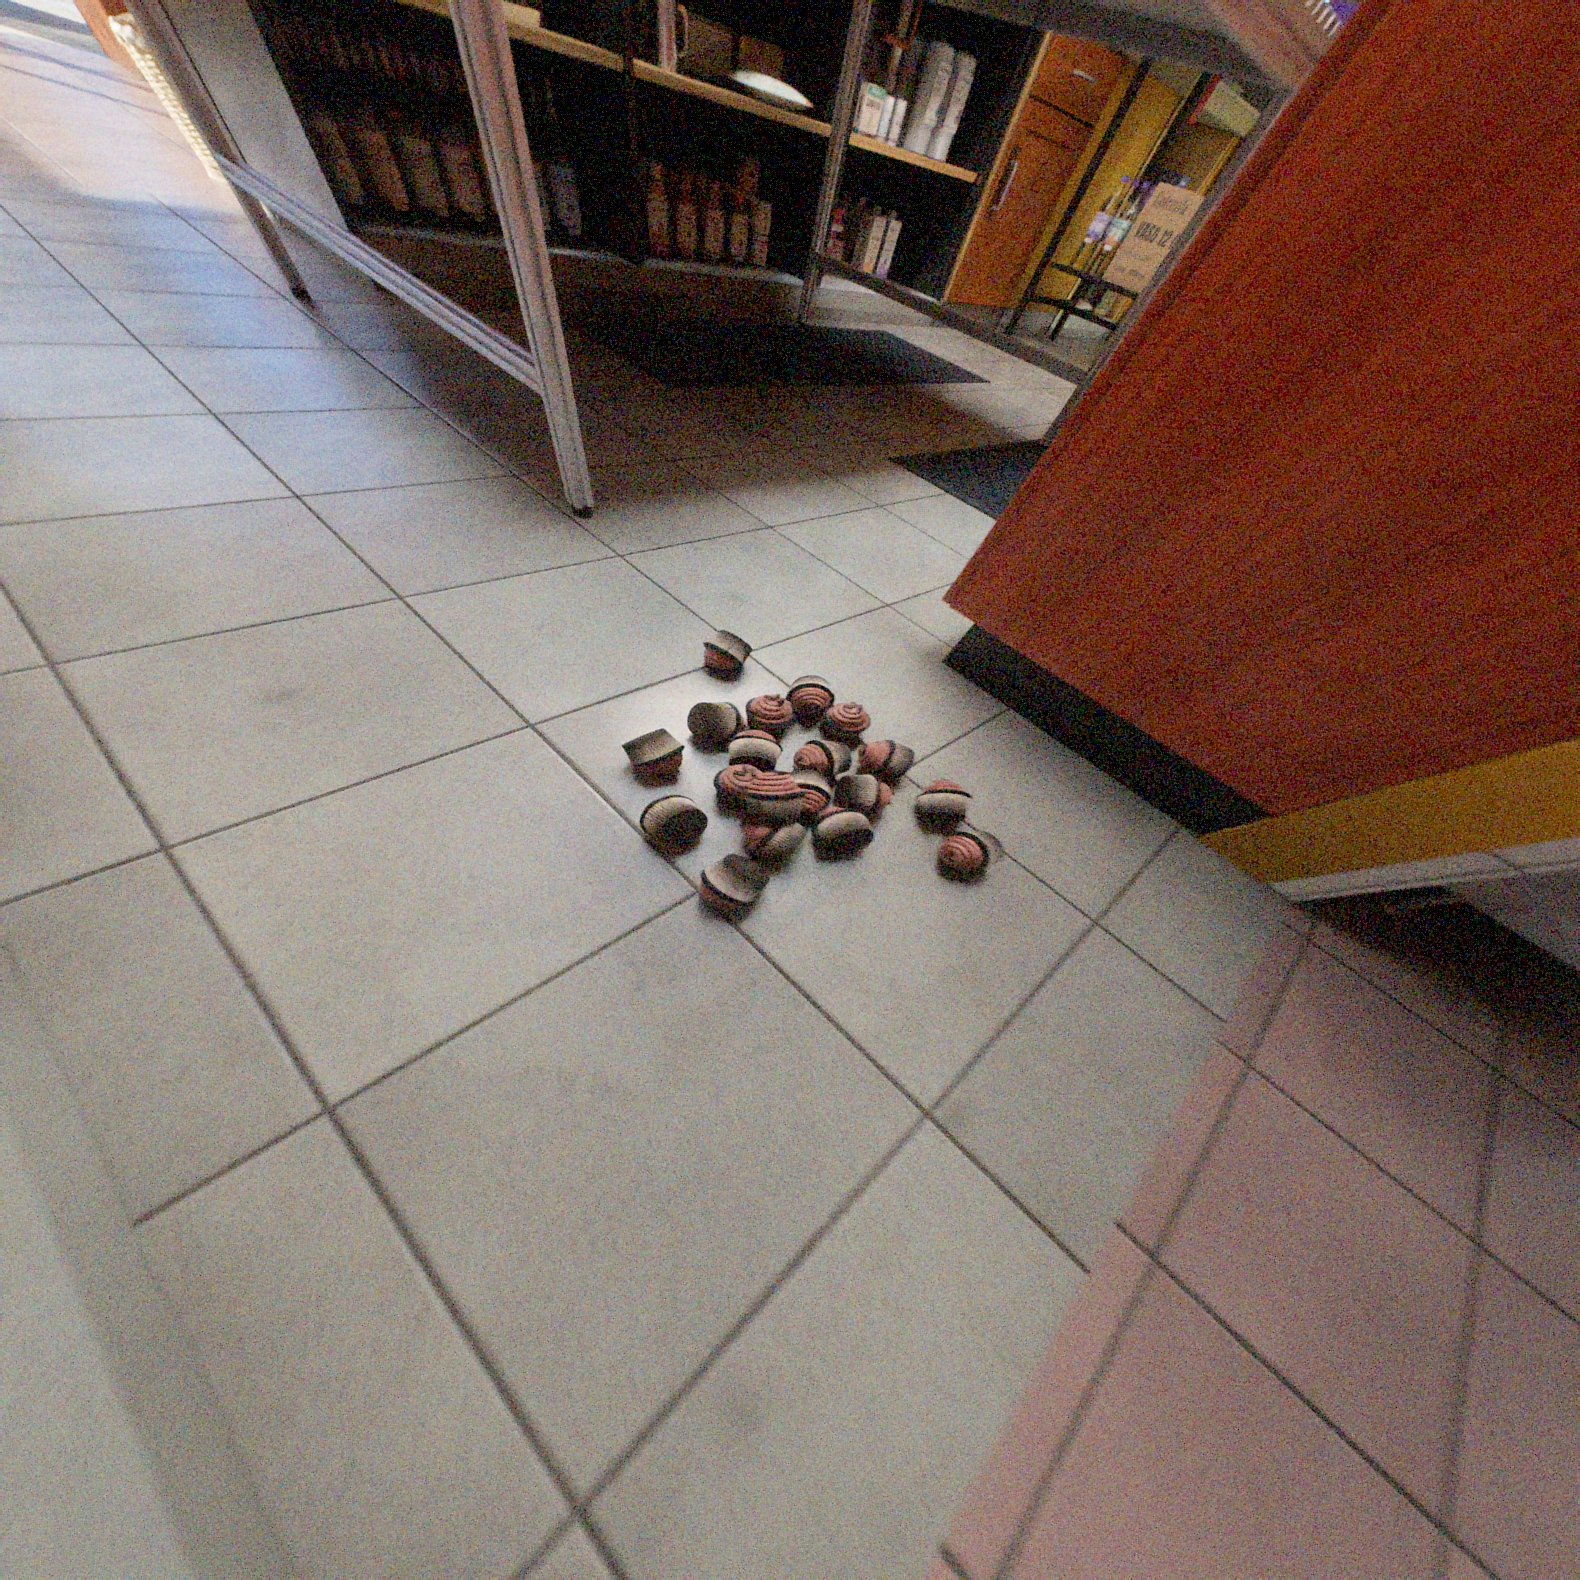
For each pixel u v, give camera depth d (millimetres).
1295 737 510
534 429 941
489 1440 274
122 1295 265
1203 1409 339
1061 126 1752
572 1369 294
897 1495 291
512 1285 308
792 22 1362
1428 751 446
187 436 721
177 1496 229
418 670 564
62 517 588
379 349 1003
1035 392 1894
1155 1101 452
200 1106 326
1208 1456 326
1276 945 584
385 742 504
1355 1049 525
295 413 811
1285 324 351
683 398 1172
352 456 774
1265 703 509
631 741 514
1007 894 549
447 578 660
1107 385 436
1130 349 412
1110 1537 298
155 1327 265
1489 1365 387
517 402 991
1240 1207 416
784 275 1759
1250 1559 304
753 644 708
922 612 845
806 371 1462
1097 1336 350
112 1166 303
